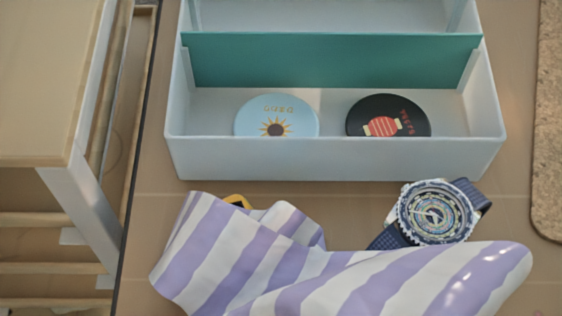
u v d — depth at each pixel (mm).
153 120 402
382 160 354
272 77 402
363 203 371
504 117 406
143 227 360
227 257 290
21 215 412
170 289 284
